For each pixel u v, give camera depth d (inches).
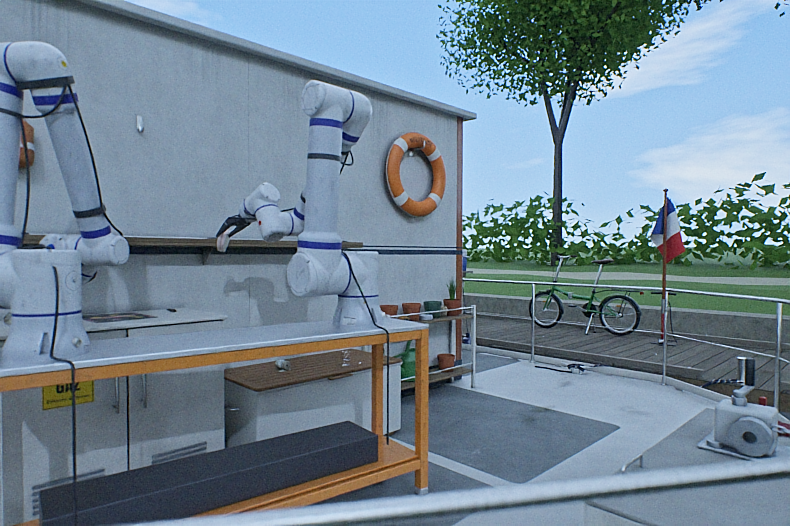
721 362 189.22
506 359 193.32
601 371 170.13
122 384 76.72
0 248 54.51
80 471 73.10
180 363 56.98
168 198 98.43
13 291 52.16
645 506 52.08
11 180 56.51
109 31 90.70
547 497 22.43
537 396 143.39
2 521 66.97
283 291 116.71
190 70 100.85
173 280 99.42
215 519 19.76
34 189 83.52
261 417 89.57
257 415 89.17
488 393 146.31
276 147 114.65
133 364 54.12
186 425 83.61
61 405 71.27
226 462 66.37
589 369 173.06
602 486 23.08
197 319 83.95
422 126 147.94
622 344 226.27
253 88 110.41
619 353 205.76
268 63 112.80
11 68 55.29
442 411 129.41
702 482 24.13
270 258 114.19
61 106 57.39
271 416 90.96
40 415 69.61
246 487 64.46
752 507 51.95
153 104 96.14
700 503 52.75
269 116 113.25
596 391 148.80
